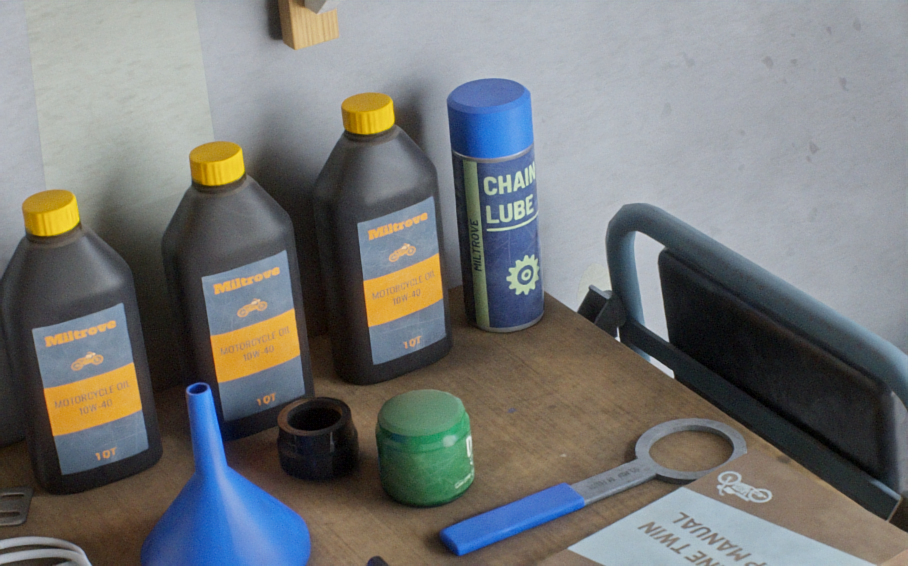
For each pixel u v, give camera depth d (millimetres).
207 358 1506
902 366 1407
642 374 1585
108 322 1446
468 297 1661
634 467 1462
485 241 1620
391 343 1589
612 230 1688
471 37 1657
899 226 2018
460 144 1590
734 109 1840
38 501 1488
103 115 1506
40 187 1501
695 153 1834
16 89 1461
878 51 1910
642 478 1450
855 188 1963
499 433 1526
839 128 1920
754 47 1824
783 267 1950
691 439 1498
